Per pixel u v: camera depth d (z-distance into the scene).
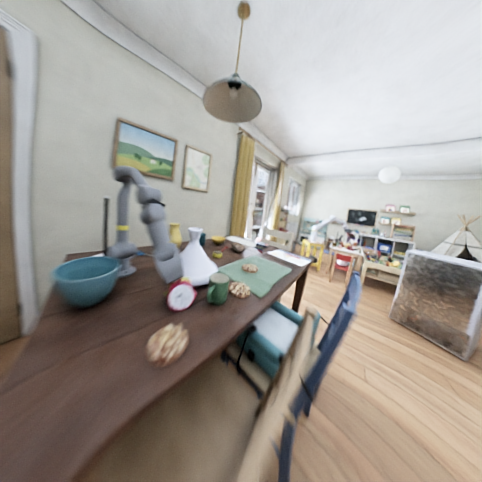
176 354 0.293
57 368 0.223
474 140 1.501
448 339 1.037
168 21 0.855
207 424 0.343
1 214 0.683
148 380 0.239
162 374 0.254
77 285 0.330
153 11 0.797
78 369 0.229
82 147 0.924
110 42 0.903
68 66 0.780
